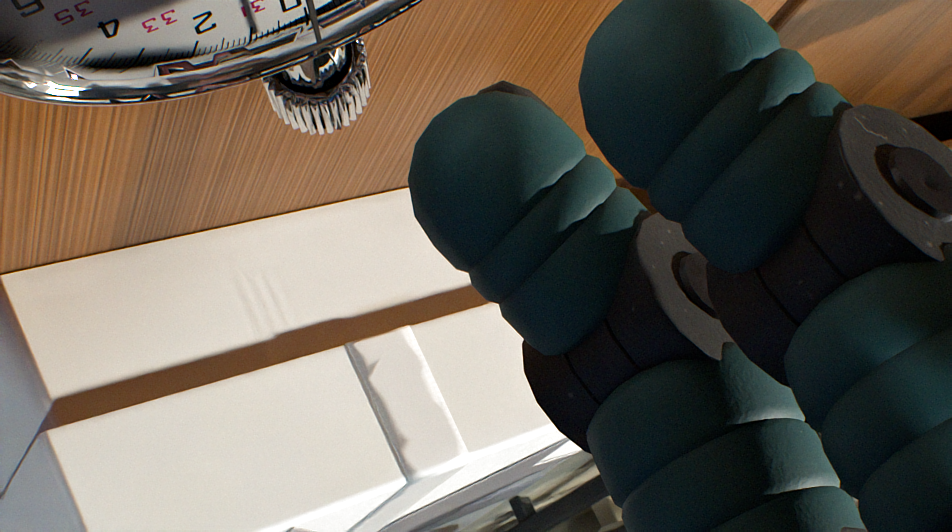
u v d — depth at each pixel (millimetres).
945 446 82
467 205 104
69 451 149
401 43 147
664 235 107
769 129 89
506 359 183
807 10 195
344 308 177
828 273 89
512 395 181
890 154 90
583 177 105
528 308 107
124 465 152
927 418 83
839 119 90
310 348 172
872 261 87
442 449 172
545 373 110
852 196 86
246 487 158
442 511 210
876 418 85
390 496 173
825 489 102
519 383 182
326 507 162
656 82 89
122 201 153
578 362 108
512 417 180
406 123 168
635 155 92
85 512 148
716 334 105
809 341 89
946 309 84
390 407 171
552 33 163
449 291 186
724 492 100
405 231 186
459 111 106
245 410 161
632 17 91
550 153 105
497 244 105
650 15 91
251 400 162
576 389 109
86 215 152
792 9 194
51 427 154
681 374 102
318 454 164
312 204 179
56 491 149
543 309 106
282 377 165
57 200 145
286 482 161
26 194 141
